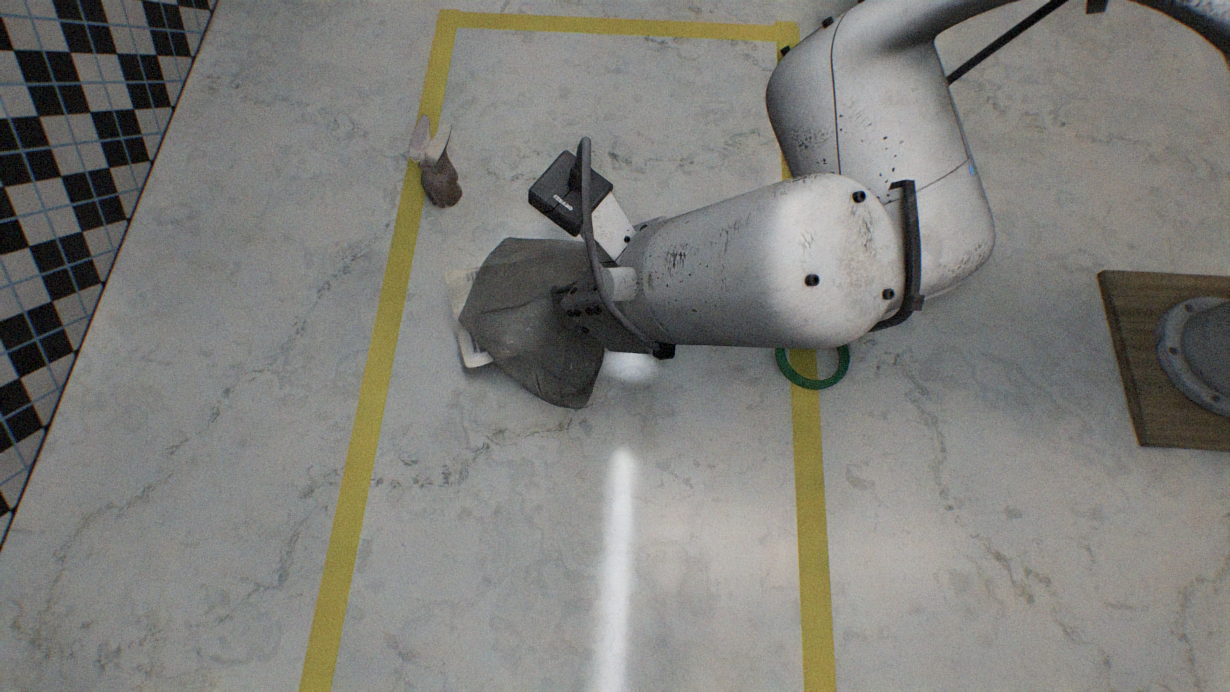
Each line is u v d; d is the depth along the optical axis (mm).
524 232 628
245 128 678
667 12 735
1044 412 557
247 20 736
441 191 610
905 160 242
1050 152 659
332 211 639
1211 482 533
